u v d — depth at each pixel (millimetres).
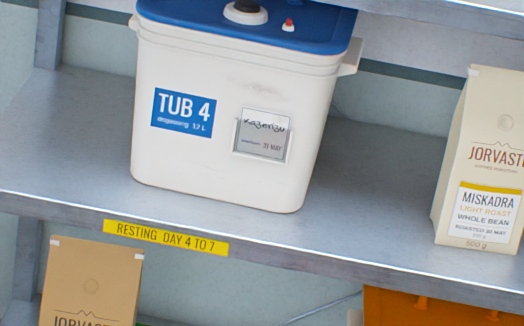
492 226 1976
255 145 1956
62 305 2111
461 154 1933
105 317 2112
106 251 2115
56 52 2304
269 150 1956
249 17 1918
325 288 2479
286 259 1940
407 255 1957
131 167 2031
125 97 2269
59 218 1957
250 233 1945
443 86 2296
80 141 2110
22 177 1987
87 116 2188
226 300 2514
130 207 1959
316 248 1937
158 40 1912
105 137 2134
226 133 1959
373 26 2269
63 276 2114
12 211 1962
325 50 1874
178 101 1948
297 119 1931
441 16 1769
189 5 1950
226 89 1928
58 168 2026
